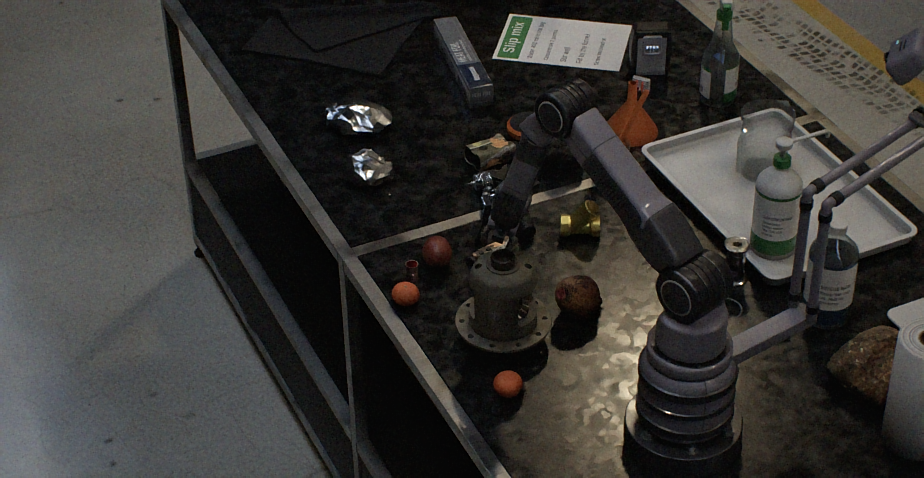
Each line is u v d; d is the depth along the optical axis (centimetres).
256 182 455.7
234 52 411.2
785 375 318.1
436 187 366.5
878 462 300.1
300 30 416.4
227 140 528.8
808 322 301.1
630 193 282.4
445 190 365.6
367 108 380.8
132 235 491.7
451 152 376.7
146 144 527.9
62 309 466.3
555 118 285.4
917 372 288.6
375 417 384.3
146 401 436.9
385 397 389.2
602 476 298.5
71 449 423.8
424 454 374.9
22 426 430.5
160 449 423.2
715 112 387.3
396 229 355.2
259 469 417.2
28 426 430.5
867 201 359.2
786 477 297.6
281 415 432.0
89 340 456.0
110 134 532.5
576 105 284.8
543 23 419.0
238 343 454.0
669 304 283.6
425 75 401.6
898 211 352.4
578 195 363.4
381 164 365.9
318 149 378.5
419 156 375.7
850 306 327.2
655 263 283.9
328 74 402.7
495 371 320.3
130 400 437.3
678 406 290.6
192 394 438.7
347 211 360.3
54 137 531.7
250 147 468.6
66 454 422.4
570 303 326.6
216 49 412.4
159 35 578.8
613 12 422.9
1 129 535.7
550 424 308.9
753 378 317.6
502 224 315.9
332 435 399.4
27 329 459.9
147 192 508.1
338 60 406.6
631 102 376.1
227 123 536.2
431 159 374.7
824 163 370.2
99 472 417.4
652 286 339.2
